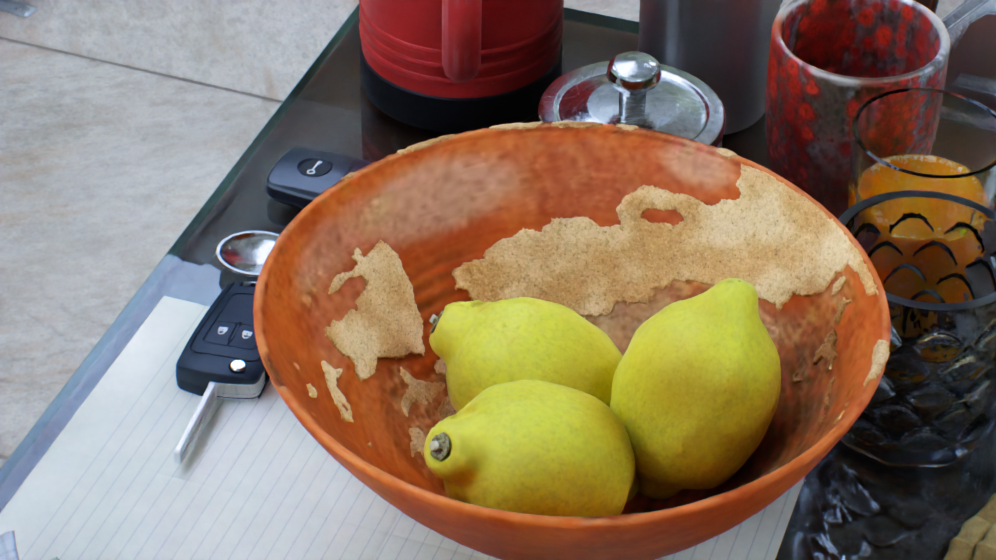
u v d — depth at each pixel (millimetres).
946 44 1093
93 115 2581
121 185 2479
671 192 1013
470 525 836
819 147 1092
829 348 945
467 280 1008
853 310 942
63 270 2362
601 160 1019
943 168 1074
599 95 1074
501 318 953
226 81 2642
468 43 1102
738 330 912
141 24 2732
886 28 1136
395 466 932
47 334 2282
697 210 1008
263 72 2659
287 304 935
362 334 967
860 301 940
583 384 942
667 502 960
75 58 2671
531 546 846
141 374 1037
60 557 946
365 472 841
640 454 921
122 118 2578
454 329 960
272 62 2676
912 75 1072
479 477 880
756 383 909
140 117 2581
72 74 2645
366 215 985
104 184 2480
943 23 1161
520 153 1016
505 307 958
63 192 2467
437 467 880
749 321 915
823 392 933
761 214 993
